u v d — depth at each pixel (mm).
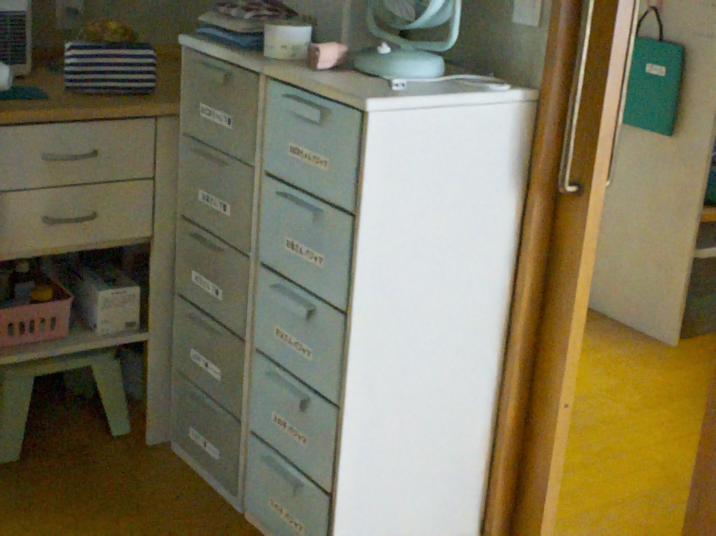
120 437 2803
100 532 2415
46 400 2953
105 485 2591
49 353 2572
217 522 2486
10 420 2631
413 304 2155
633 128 3648
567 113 2134
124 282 2693
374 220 2042
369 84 2076
